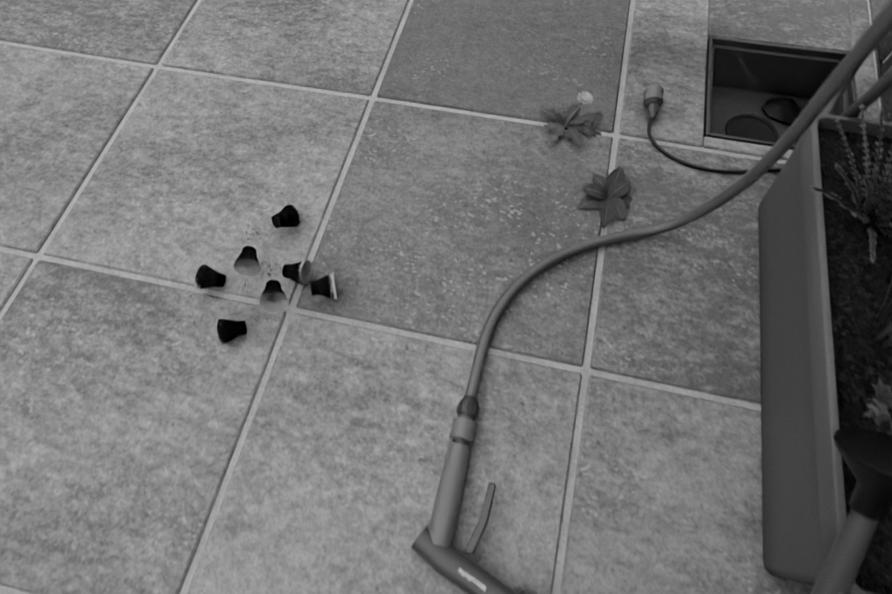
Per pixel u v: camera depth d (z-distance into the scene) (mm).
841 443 473
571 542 717
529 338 841
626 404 792
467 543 721
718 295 860
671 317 847
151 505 756
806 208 727
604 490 743
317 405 808
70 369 846
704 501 732
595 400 796
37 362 853
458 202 953
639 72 1070
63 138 1051
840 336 646
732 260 886
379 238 928
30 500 765
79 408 819
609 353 826
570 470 761
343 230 937
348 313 870
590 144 998
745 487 738
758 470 747
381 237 928
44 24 1194
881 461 449
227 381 829
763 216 893
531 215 937
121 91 1099
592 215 932
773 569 670
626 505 734
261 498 754
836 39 1089
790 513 647
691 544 711
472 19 1152
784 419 701
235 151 1022
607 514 730
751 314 844
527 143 1004
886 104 1005
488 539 722
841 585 503
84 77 1120
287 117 1053
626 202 939
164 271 916
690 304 855
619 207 927
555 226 926
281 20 1173
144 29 1177
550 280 882
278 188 981
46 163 1026
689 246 900
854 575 498
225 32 1164
